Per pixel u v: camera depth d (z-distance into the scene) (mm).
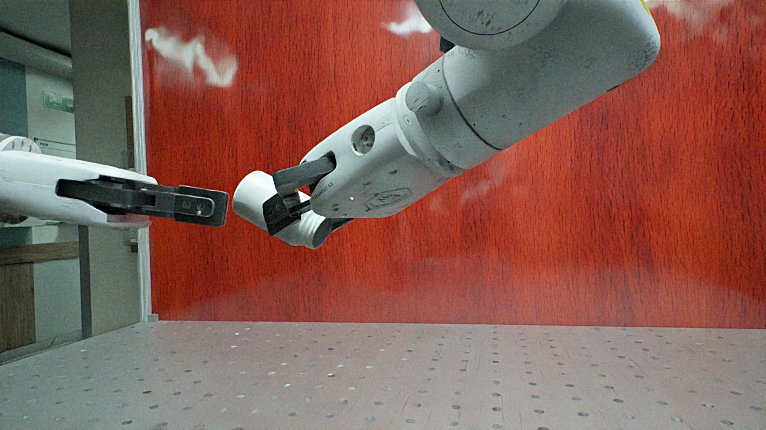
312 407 649
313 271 1178
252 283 1214
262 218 438
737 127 976
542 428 567
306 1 1176
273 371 809
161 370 849
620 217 1025
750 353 825
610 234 1029
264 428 590
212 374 806
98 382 791
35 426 627
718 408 603
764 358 790
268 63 1199
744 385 677
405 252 1127
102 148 1976
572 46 254
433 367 798
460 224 1099
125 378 805
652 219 1012
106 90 1970
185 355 929
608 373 741
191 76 1246
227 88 1224
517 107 283
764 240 968
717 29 983
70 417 651
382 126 322
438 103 297
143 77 1277
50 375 840
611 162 1028
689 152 995
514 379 728
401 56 1125
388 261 1136
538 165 1060
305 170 350
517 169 1070
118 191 378
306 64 1177
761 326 971
